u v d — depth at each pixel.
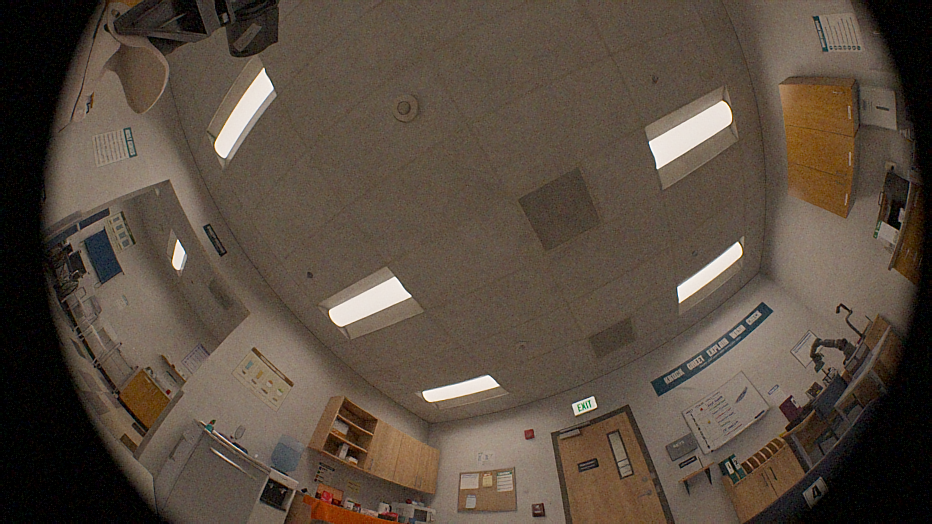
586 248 1.917
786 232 1.479
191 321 2.464
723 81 1.329
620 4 1.204
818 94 0.514
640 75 1.407
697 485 0.801
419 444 2.388
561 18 1.290
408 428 2.739
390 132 1.599
